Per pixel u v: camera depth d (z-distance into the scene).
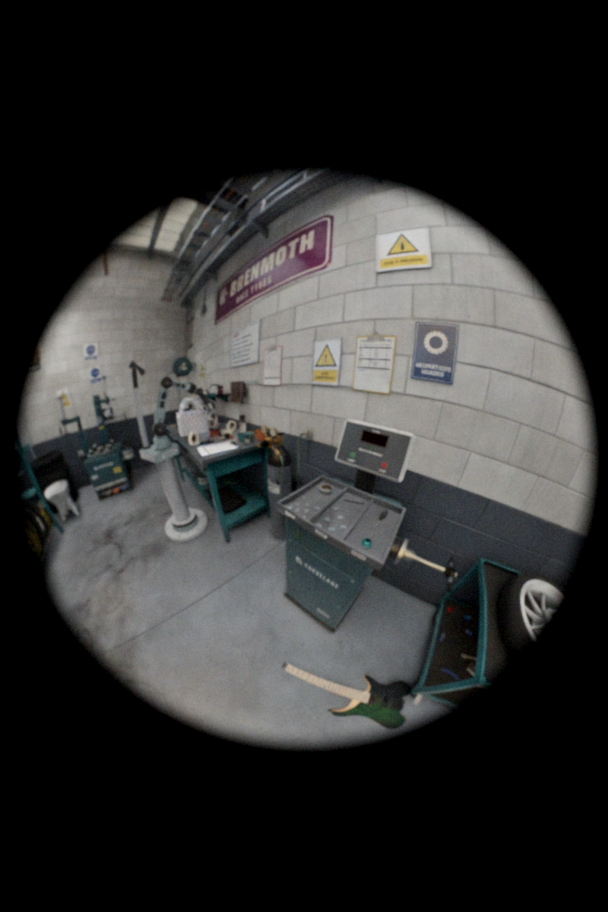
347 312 0.797
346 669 0.588
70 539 0.848
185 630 0.681
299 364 1.124
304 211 0.590
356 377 0.899
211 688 0.406
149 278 1.431
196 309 2.002
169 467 1.244
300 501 0.758
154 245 0.990
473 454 0.622
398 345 0.706
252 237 0.898
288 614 0.928
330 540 0.545
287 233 0.756
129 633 0.499
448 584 0.426
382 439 0.707
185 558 1.207
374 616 0.902
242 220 0.853
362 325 0.778
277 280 0.976
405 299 0.589
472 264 0.311
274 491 1.356
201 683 0.415
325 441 1.177
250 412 1.653
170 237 1.036
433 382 0.662
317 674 0.567
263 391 1.443
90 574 0.697
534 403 0.369
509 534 0.530
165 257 1.392
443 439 0.706
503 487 0.540
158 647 0.512
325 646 0.730
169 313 2.031
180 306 2.054
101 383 1.604
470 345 0.493
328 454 1.192
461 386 0.582
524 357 0.343
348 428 0.803
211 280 1.553
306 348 1.048
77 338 1.007
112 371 1.690
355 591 0.574
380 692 0.418
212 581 1.074
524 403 0.403
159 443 1.146
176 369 2.150
